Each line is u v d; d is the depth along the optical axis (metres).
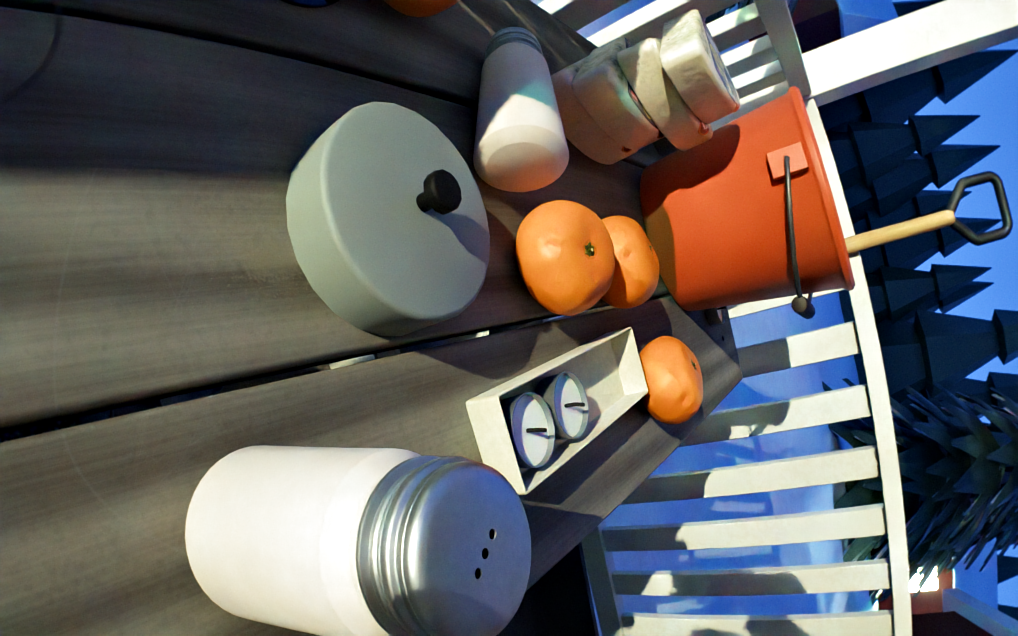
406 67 0.279
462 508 0.100
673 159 0.521
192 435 0.156
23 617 0.102
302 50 0.222
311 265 0.200
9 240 0.117
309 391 0.197
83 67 0.140
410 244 0.212
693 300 0.540
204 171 0.175
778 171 0.416
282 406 0.186
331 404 0.203
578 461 0.338
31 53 0.125
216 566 0.129
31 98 0.125
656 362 0.406
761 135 0.442
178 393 0.169
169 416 0.151
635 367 0.396
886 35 0.810
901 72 0.845
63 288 0.130
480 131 0.291
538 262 0.300
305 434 0.191
